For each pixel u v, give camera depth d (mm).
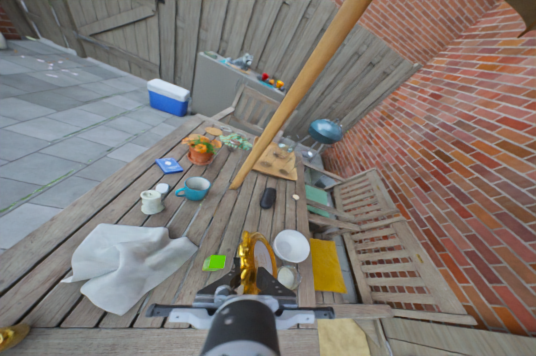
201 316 144
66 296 334
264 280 212
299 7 1585
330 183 2310
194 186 623
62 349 292
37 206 928
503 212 909
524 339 668
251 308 133
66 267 361
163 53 1974
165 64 2072
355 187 1329
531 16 746
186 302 405
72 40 1934
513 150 983
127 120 1672
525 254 793
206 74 1784
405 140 1669
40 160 1093
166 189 577
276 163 1009
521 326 722
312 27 1697
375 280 855
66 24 1815
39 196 962
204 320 141
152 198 440
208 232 546
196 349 359
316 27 1695
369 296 833
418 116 1663
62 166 1124
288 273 513
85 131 1383
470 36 1562
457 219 1061
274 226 679
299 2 1558
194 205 592
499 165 1005
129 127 1619
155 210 501
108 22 1768
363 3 248
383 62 1907
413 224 1267
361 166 2057
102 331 323
